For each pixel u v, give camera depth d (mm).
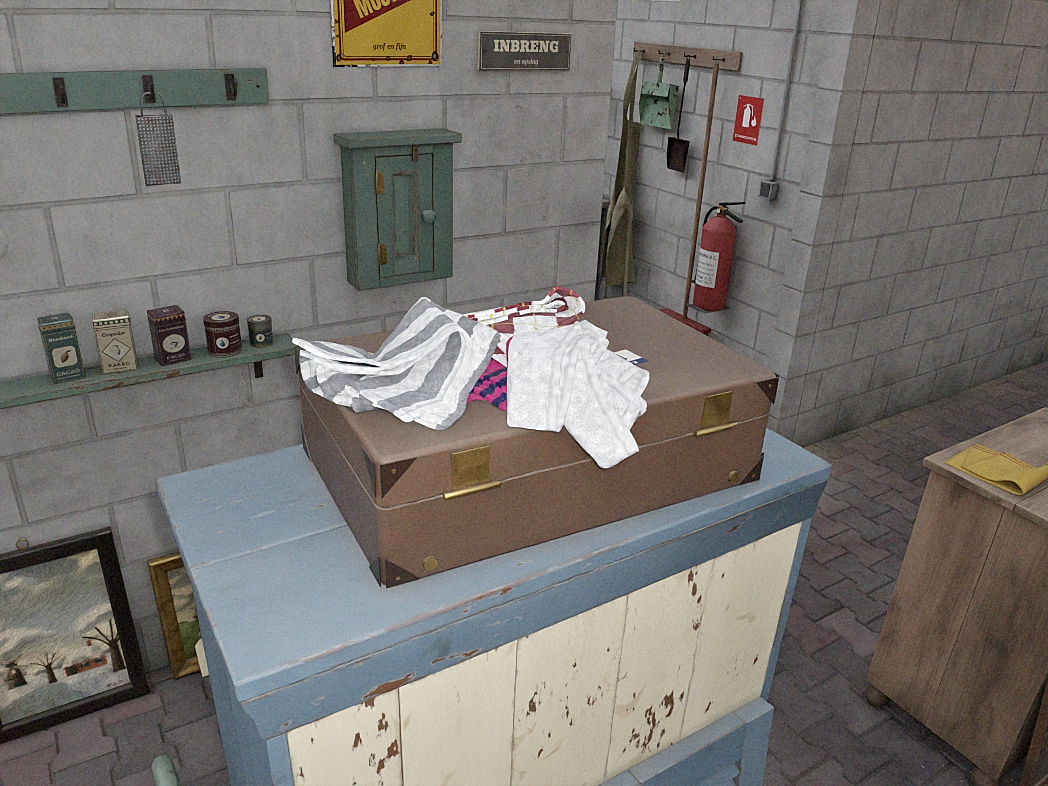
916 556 2134
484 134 2277
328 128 2036
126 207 1855
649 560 929
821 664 2525
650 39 3979
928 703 2189
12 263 1771
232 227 2006
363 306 2286
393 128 2128
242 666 701
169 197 1897
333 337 2273
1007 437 2155
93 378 1887
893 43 3044
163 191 1885
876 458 3737
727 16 3539
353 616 765
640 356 983
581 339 836
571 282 2656
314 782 781
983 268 4071
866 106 3099
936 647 2134
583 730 999
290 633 741
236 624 748
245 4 1820
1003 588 1937
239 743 939
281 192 2035
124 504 2133
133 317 1960
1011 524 1889
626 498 914
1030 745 1973
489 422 813
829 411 3805
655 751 1118
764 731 1207
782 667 2514
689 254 4062
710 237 3695
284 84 1936
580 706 974
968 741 2101
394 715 804
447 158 2149
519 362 823
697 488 967
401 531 780
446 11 2078
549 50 2266
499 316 942
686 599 1005
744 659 1150
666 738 1120
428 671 804
